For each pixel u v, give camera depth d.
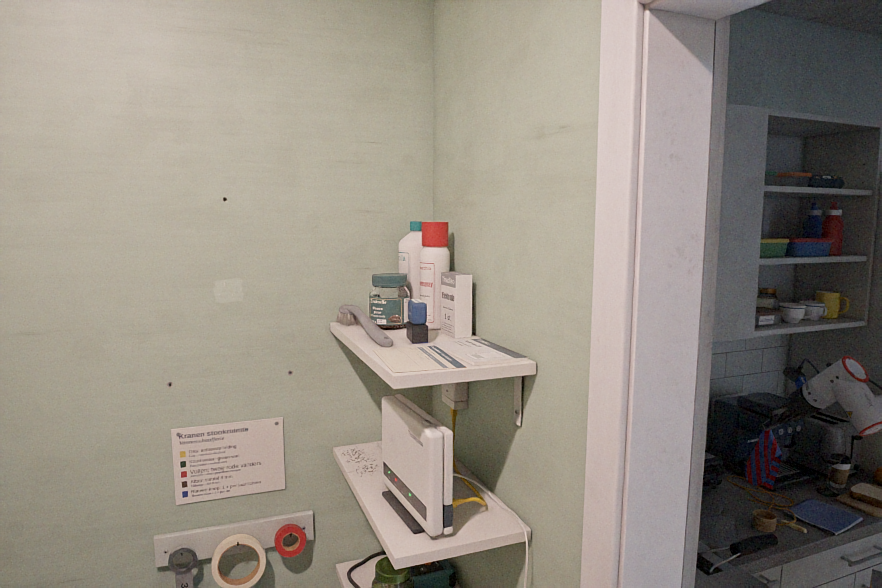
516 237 0.909
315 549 1.227
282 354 1.156
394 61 1.169
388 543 0.853
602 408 0.702
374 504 0.970
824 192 1.961
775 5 2.096
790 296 2.355
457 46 1.085
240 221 1.099
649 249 0.655
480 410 1.057
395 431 0.957
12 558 1.022
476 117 1.023
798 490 1.988
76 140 0.987
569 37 0.756
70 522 1.051
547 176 0.820
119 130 1.009
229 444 1.136
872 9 2.103
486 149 0.992
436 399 1.262
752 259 1.829
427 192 1.226
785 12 2.165
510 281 0.933
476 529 0.893
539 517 0.877
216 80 1.056
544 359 0.847
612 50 0.657
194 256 1.077
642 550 0.704
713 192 0.695
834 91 2.345
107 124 1.001
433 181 1.226
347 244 1.178
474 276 1.057
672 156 0.652
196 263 1.080
